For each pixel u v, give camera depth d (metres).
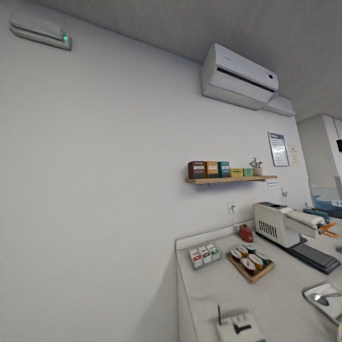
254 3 0.514
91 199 0.449
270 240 0.537
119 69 0.577
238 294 0.312
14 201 0.371
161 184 0.561
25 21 0.423
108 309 0.413
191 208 0.598
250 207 0.752
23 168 0.391
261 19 0.570
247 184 0.776
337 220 0.720
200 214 0.611
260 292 0.314
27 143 0.405
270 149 0.941
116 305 0.423
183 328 0.378
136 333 0.431
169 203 0.560
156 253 0.502
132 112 0.565
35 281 0.359
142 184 0.528
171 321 0.480
